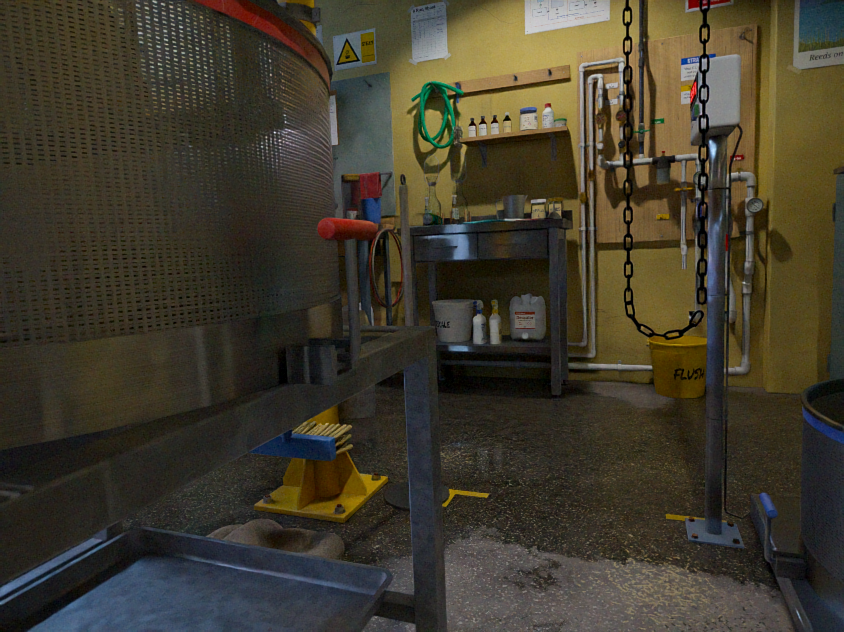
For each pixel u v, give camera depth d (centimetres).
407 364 74.9
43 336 36.0
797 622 101.9
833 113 248.0
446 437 224.8
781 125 255.2
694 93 129.8
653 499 162.8
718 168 131.3
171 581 98.3
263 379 48.0
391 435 230.2
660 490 168.5
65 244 36.3
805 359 262.2
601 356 306.0
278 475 192.8
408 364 75.2
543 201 291.9
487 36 308.1
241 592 94.2
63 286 36.4
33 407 35.8
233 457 42.6
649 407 254.2
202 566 102.7
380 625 112.5
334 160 347.2
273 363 49.2
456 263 328.8
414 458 84.8
